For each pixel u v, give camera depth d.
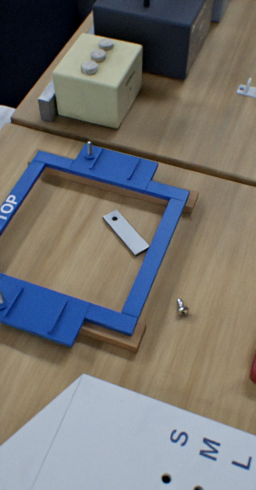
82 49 0.756
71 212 0.676
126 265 0.626
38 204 0.685
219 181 0.709
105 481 0.460
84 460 0.470
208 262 0.629
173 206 0.653
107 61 0.739
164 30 0.778
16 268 0.624
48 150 0.746
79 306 0.568
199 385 0.537
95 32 0.824
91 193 0.696
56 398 0.504
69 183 0.707
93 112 0.754
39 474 0.463
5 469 0.466
